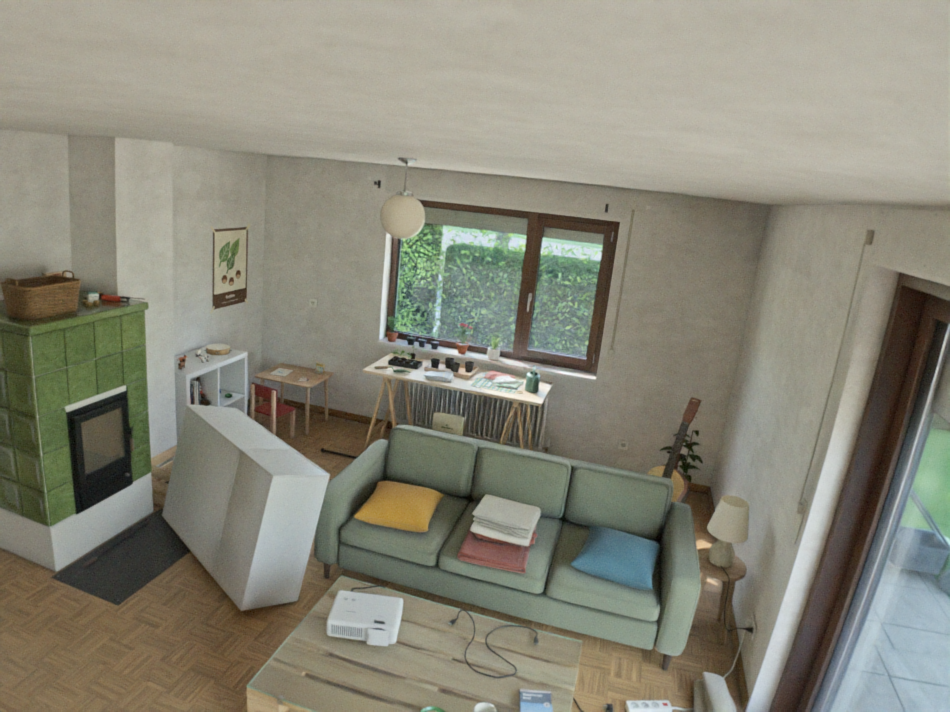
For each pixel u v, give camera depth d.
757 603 3.046
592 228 5.083
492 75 0.636
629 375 5.133
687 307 4.883
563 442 5.425
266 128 1.827
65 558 3.359
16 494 3.255
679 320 4.923
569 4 0.366
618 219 4.895
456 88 0.748
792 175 1.473
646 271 4.918
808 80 0.476
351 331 5.796
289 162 5.615
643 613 2.968
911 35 0.323
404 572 3.357
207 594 3.318
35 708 2.414
